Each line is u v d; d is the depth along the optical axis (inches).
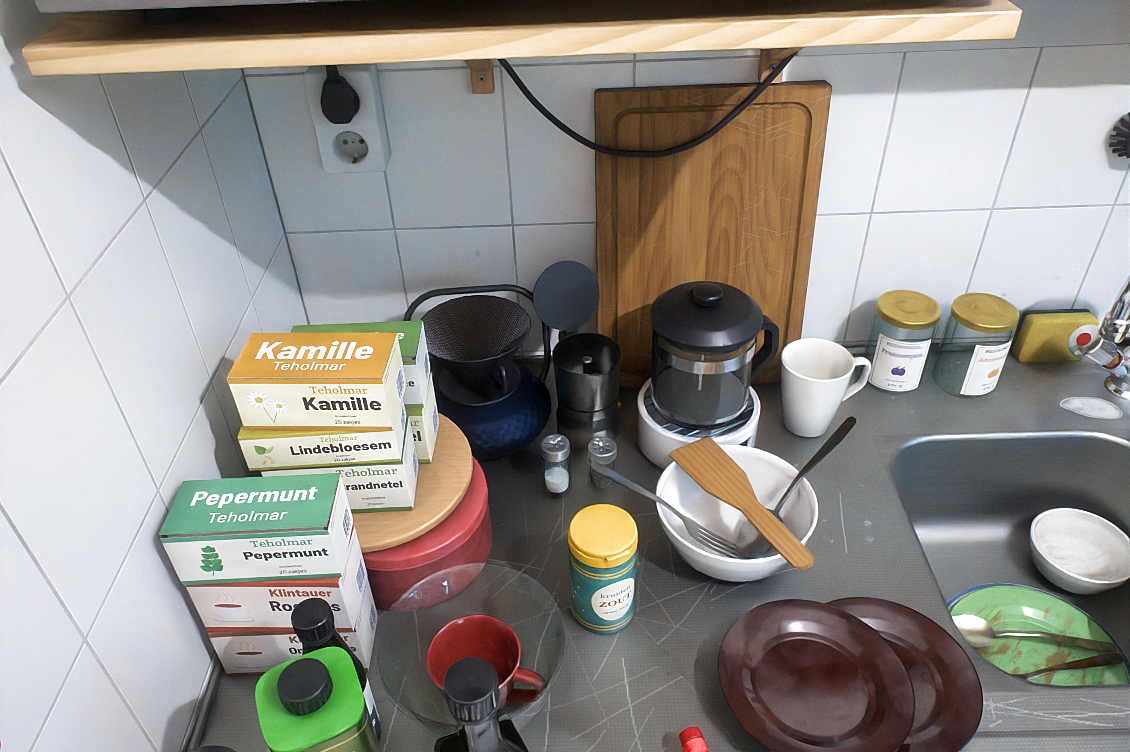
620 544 31.63
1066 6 36.55
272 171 41.27
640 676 32.82
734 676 31.17
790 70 38.33
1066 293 45.71
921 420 43.37
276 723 22.32
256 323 39.12
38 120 23.44
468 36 21.29
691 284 39.23
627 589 33.07
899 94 39.01
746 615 33.13
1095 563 43.32
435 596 35.32
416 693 32.61
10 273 22.09
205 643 32.85
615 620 33.82
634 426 43.81
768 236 41.59
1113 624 41.00
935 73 38.42
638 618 34.85
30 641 22.44
